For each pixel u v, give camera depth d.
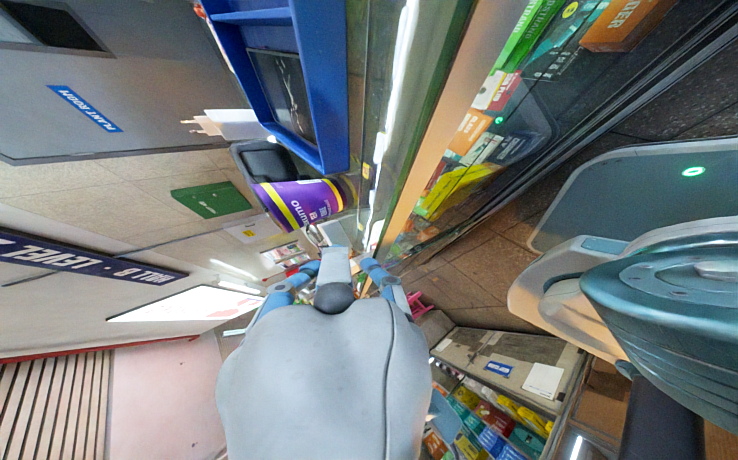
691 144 0.336
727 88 0.363
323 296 0.077
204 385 3.608
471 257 1.219
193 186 1.429
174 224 1.613
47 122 0.853
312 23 0.069
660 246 0.131
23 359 1.871
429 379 0.065
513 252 0.951
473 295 1.460
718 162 0.311
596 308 0.117
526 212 0.787
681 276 0.096
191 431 2.914
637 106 0.396
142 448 2.335
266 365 0.052
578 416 0.624
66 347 2.227
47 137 0.887
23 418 1.807
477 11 0.051
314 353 0.056
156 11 0.767
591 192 0.451
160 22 0.792
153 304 2.339
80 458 1.933
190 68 0.939
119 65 0.827
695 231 0.129
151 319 2.604
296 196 0.160
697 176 0.333
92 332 2.245
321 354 0.057
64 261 1.354
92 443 2.060
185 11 0.800
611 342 0.212
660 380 0.104
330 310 0.075
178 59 0.896
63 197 1.093
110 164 1.080
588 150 0.549
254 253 2.645
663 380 0.102
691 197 0.350
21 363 2.003
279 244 2.794
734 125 0.377
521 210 0.798
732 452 0.404
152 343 3.281
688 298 0.084
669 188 0.363
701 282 0.088
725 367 0.075
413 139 0.086
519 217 0.823
